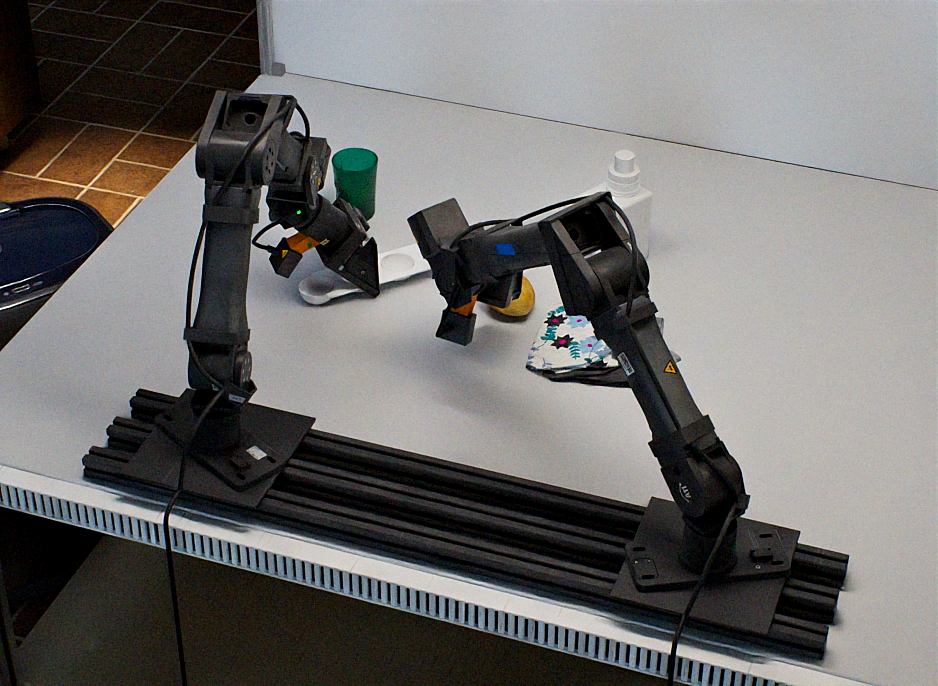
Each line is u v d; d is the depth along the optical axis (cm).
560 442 247.2
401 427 249.5
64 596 292.6
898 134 295.8
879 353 263.6
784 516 235.7
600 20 302.4
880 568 228.2
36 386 256.1
